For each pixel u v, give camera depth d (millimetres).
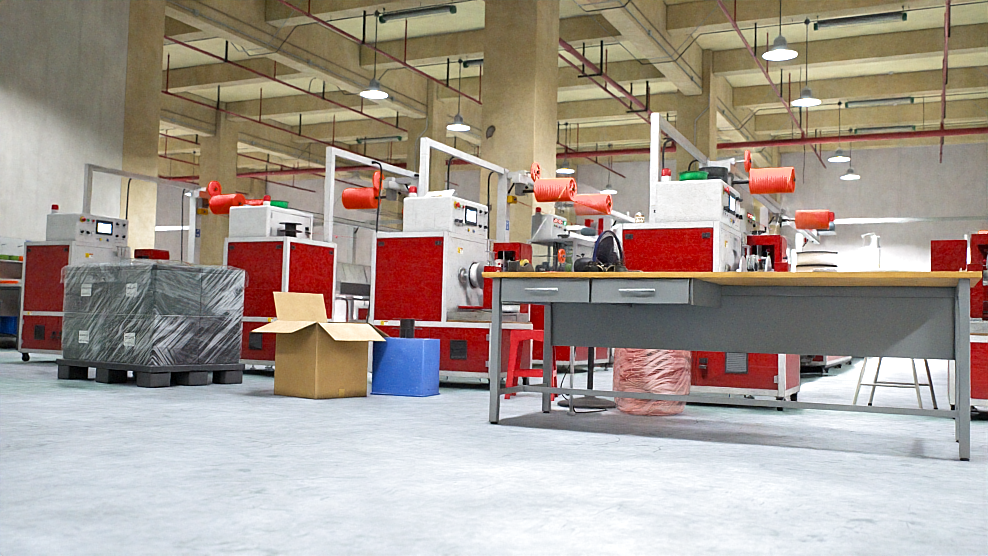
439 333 6921
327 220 8328
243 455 3262
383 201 34260
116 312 6466
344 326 5745
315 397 5610
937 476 3194
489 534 2139
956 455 3768
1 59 12117
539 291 4428
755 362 5690
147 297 6259
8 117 12209
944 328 4289
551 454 3490
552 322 5145
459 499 2553
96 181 13495
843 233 27861
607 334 5001
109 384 6375
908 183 27158
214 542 1995
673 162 30282
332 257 8306
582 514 2393
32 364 8551
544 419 4777
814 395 7115
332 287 8306
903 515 2491
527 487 2769
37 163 12605
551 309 5146
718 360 5789
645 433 4263
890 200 27344
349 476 2882
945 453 3823
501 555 1948
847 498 2725
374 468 3051
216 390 6098
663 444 3877
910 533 2268
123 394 5611
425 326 6977
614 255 5783
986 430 4802
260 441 3643
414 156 22744
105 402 5076
